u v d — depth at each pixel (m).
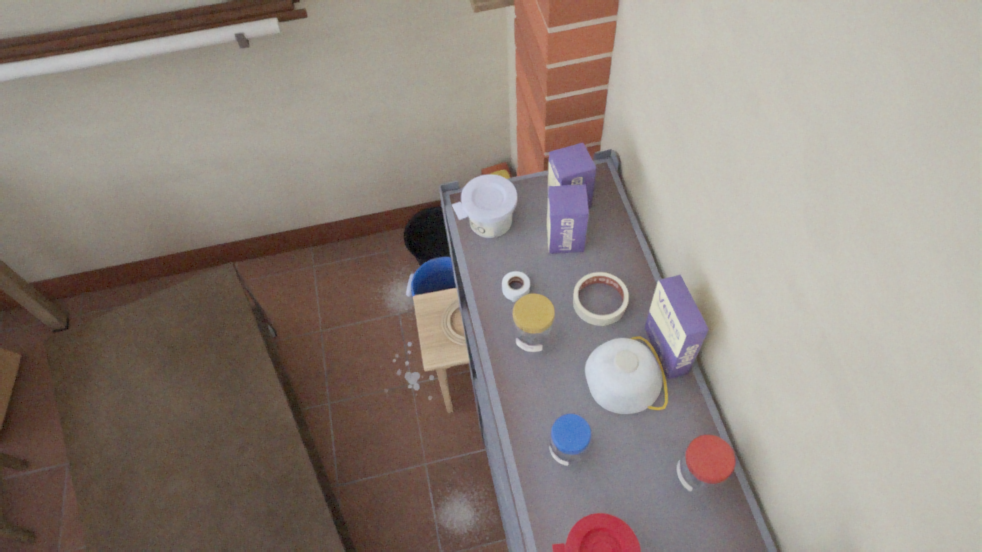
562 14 1.161
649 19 1.056
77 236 2.592
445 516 2.351
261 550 1.892
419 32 2.184
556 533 1.009
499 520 2.337
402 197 2.807
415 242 2.877
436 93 2.400
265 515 1.938
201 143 2.358
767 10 0.735
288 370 2.649
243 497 1.966
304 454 2.021
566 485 1.043
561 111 1.344
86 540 1.926
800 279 0.784
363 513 2.368
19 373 2.691
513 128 2.539
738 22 0.798
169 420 2.092
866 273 0.664
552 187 1.188
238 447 2.040
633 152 1.257
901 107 0.571
